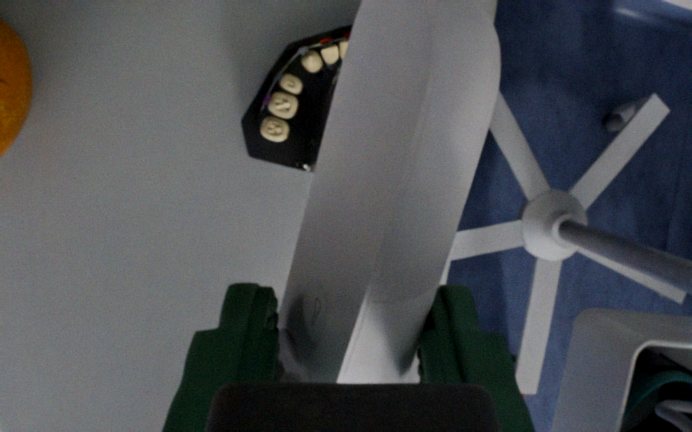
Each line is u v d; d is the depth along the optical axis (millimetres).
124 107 314
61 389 327
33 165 315
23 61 274
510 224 1108
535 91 1222
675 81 1231
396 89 133
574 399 586
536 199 1103
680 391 590
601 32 1216
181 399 130
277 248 324
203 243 323
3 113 266
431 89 123
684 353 630
